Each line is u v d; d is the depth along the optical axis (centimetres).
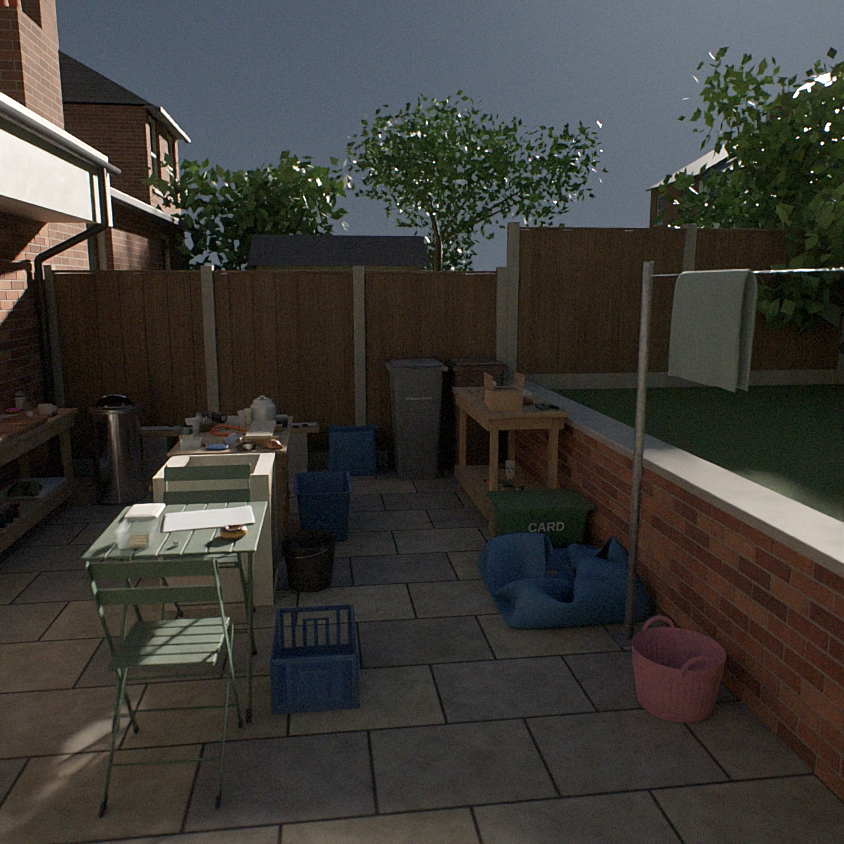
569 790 246.8
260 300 653.5
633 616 349.1
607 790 246.8
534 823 231.7
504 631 360.7
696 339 276.3
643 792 245.9
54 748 269.5
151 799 242.7
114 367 646.1
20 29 581.5
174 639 257.9
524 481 552.1
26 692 306.9
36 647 345.0
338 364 671.6
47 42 639.5
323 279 657.5
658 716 288.0
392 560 454.4
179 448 439.1
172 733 278.5
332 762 261.4
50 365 619.2
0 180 422.2
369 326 669.2
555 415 481.2
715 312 262.8
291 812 236.6
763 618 282.5
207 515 309.0
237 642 349.9
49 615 378.7
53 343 633.3
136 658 244.7
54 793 245.5
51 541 489.0
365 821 232.6
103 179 598.4
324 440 683.5
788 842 223.7
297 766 259.2
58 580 423.9
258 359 662.4
